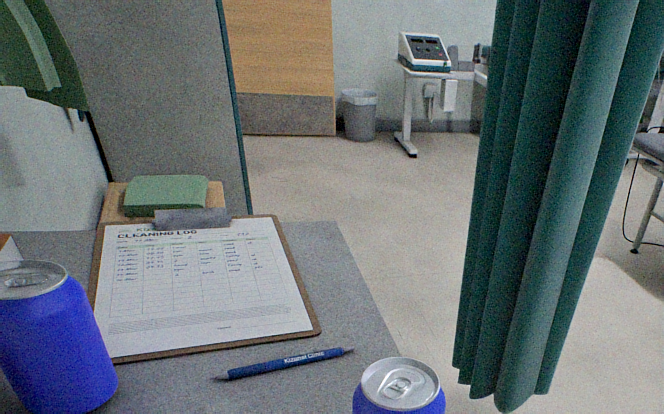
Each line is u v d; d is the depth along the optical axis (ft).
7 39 2.952
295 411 1.617
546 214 3.613
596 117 3.279
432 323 7.136
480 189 4.232
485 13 12.893
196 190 5.722
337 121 13.091
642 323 7.756
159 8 5.532
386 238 8.968
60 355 1.362
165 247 2.259
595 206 3.917
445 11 12.546
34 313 1.282
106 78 5.710
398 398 1.148
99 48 5.565
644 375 6.766
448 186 11.200
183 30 5.685
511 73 3.482
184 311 1.925
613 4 2.840
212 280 2.104
